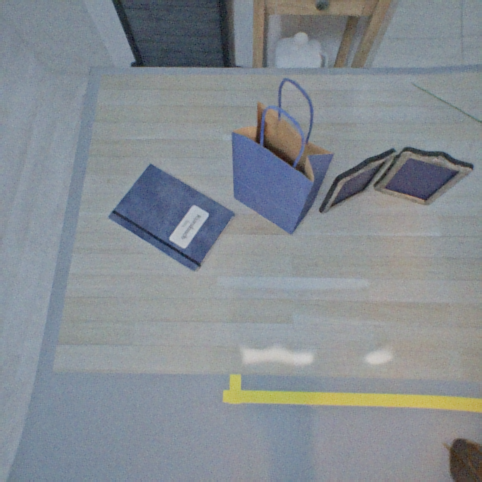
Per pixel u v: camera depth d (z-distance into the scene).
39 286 1.440
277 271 0.673
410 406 0.603
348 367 0.621
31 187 1.571
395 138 0.754
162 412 0.606
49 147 1.630
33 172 1.593
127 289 0.667
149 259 0.684
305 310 0.651
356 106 0.780
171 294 0.663
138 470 0.581
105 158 0.751
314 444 0.588
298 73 0.810
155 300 0.660
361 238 0.690
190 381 0.619
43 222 1.522
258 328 0.642
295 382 0.616
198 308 0.655
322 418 0.599
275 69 0.814
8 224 1.521
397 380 0.615
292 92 0.793
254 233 0.696
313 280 0.667
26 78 1.744
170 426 0.599
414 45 1.769
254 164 0.556
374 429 0.594
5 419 1.301
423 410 0.601
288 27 1.345
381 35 1.339
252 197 0.660
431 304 0.651
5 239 1.502
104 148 0.758
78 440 0.596
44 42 1.583
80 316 0.654
